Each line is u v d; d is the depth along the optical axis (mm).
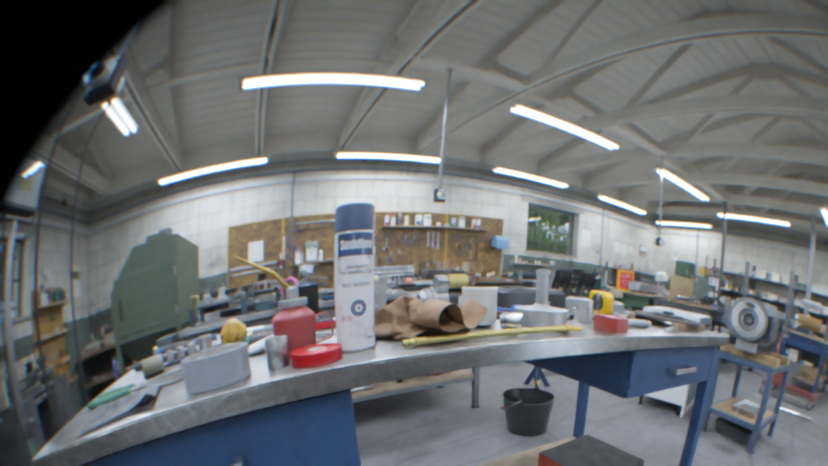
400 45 1649
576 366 1043
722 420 2640
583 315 917
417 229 4744
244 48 1045
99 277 2009
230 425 406
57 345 1418
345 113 2931
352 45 1716
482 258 5587
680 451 2220
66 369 1667
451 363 557
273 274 456
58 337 1417
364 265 485
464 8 1022
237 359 392
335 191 3779
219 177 2644
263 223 3380
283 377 411
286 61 1234
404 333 605
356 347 533
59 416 1284
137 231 2178
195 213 2681
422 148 3922
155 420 307
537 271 763
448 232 5046
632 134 3086
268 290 1559
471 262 5485
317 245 3898
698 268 7256
